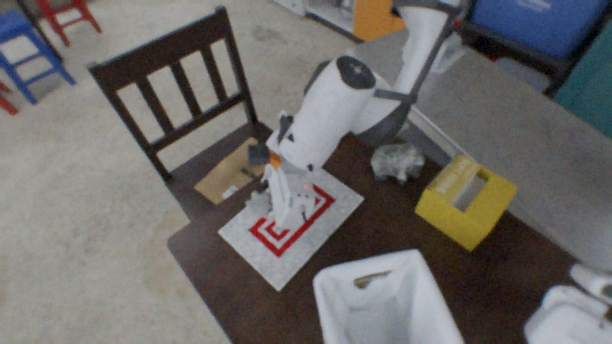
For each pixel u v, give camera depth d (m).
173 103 2.002
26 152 1.793
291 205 0.517
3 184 1.660
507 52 2.093
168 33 0.860
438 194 0.571
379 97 0.526
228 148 1.164
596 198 0.752
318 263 0.589
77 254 1.411
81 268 1.371
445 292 0.550
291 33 2.448
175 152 1.756
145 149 0.974
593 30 1.567
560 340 0.385
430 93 0.996
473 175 0.591
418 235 0.616
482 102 0.965
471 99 0.974
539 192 0.768
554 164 0.817
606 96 1.306
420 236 0.615
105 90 0.813
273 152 0.558
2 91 2.145
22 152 1.794
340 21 2.308
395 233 0.620
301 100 1.980
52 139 1.849
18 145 1.829
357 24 2.135
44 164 1.735
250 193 0.686
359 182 0.695
